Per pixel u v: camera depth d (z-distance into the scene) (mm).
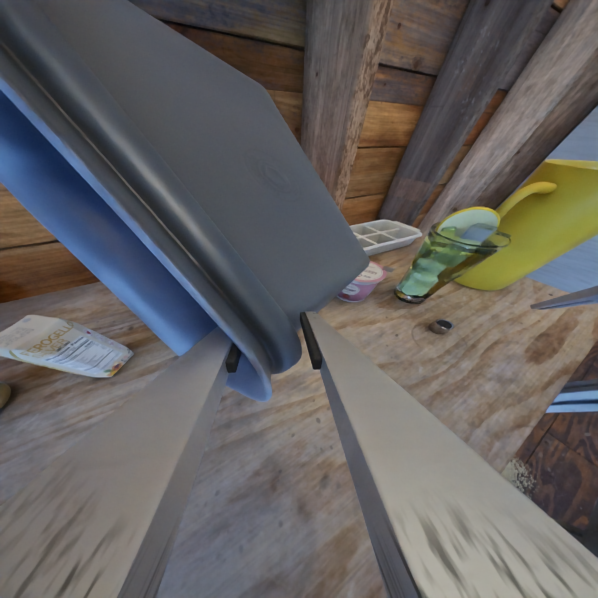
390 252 456
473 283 352
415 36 398
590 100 724
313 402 207
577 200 219
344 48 290
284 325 59
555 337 282
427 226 1029
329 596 122
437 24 400
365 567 131
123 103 56
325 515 147
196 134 71
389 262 423
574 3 489
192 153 68
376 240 476
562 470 730
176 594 121
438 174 584
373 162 593
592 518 161
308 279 90
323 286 95
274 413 198
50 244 376
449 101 486
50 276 418
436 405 208
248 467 166
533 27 370
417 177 625
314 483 160
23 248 362
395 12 355
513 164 943
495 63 408
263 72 334
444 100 492
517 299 343
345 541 139
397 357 250
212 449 175
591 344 275
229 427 188
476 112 466
